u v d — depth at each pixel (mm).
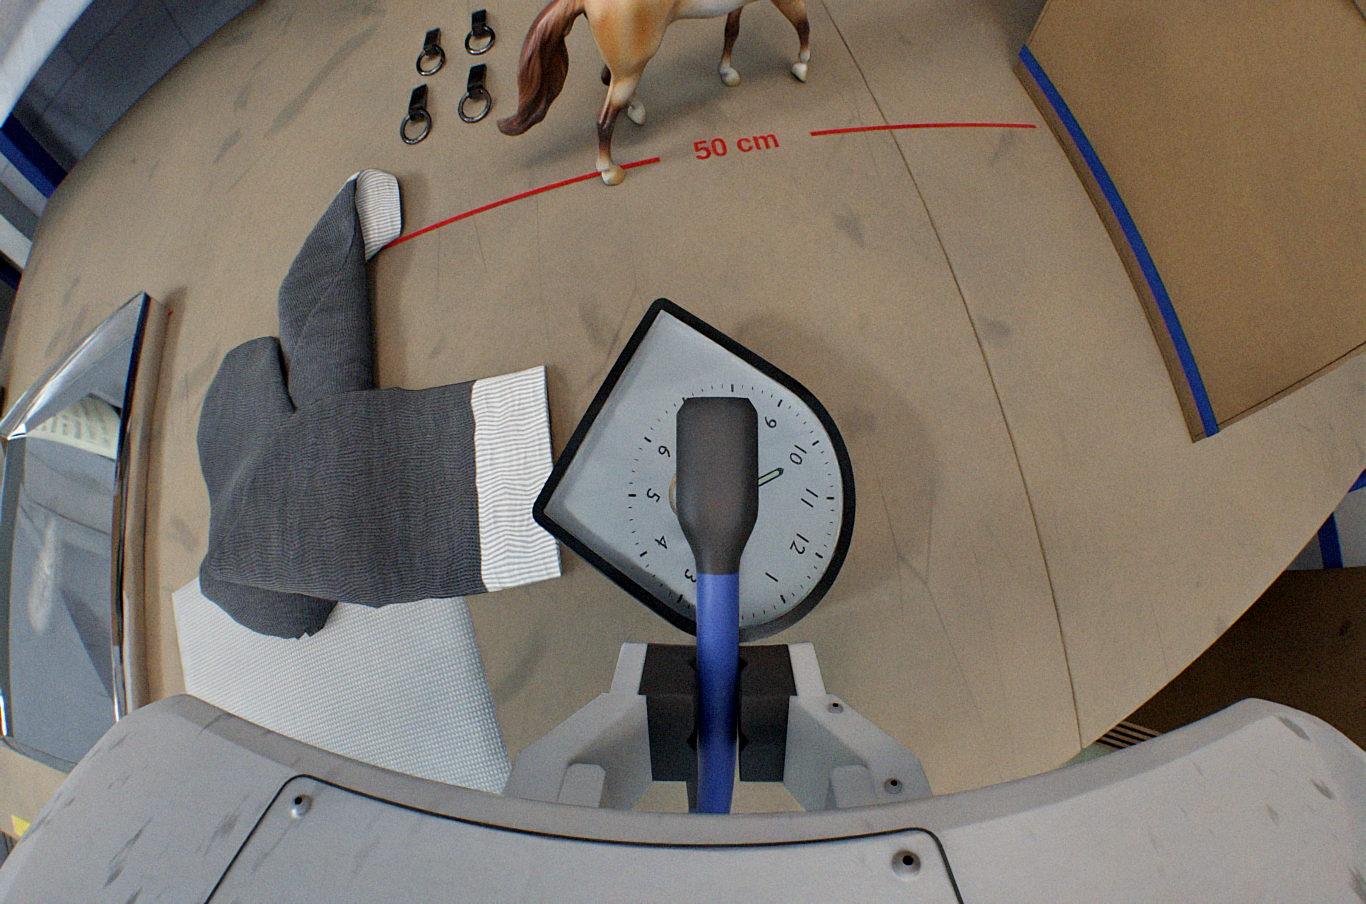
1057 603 254
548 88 231
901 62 342
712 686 92
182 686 204
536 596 241
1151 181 264
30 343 242
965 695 241
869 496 262
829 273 290
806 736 82
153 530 224
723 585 90
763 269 288
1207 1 165
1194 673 708
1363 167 109
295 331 240
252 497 196
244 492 197
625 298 279
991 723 238
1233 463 284
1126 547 264
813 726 80
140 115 323
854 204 303
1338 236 138
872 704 238
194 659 209
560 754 69
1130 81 249
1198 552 266
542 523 200
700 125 311
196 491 235
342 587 207
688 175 301
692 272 285
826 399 272
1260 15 135
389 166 296
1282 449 293
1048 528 263
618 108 247
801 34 284
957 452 270
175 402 247
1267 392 213
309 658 221
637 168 300
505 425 249
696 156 304
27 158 218
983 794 53
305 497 206
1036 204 318
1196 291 253
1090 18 257
